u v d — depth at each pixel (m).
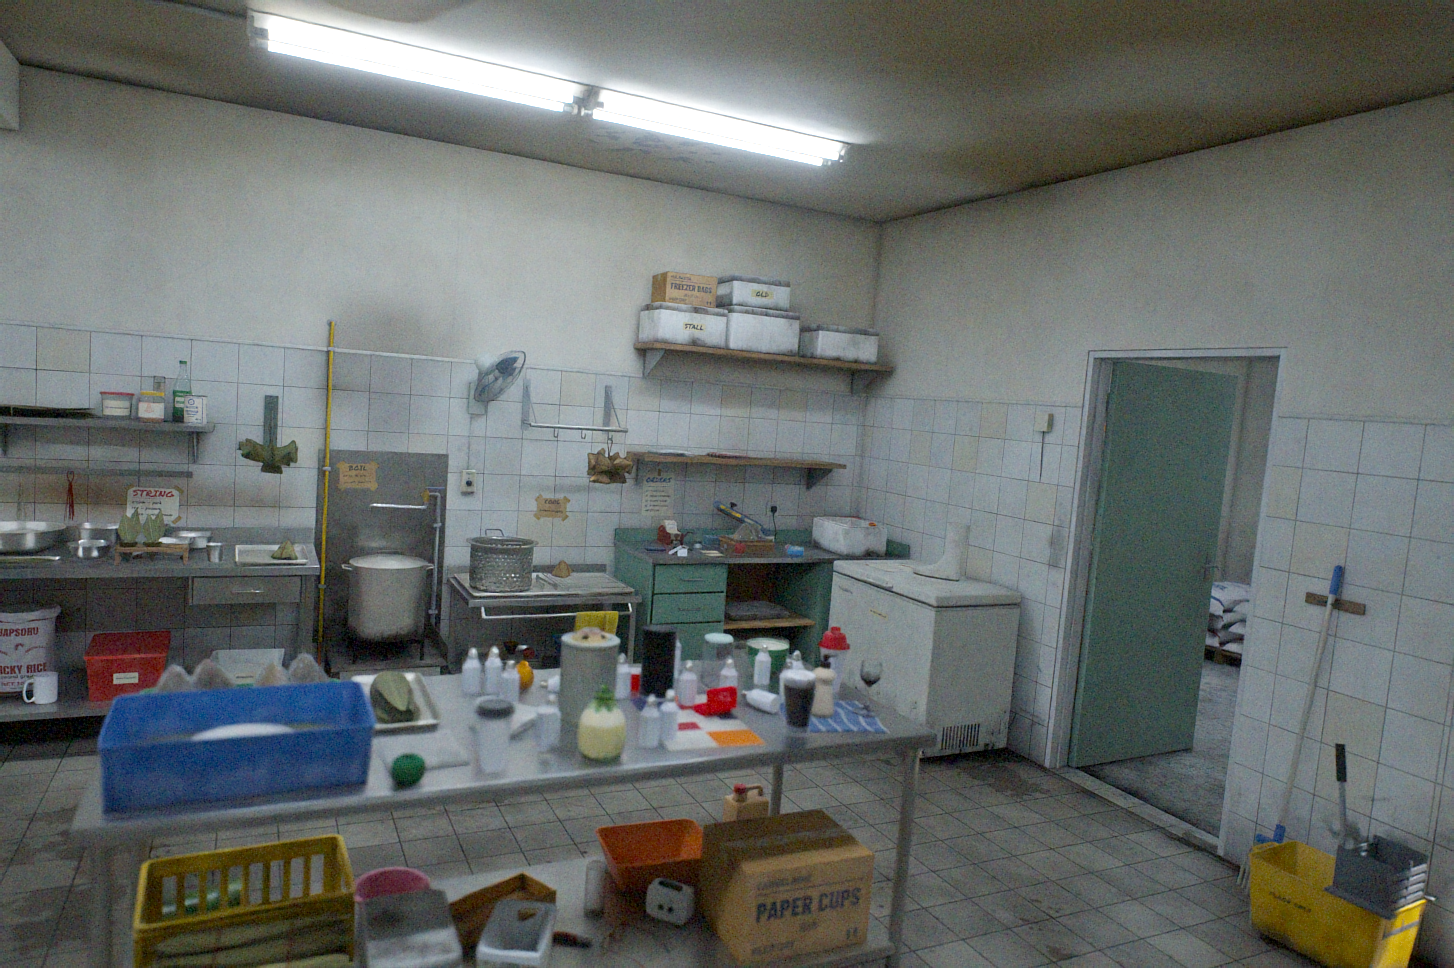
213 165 4.410
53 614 4.041
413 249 4.836
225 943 2.112
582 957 2.492
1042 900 3.373
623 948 2.546
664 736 2.386
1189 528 4.904
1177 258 4.096
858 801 4.110
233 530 4.598
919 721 4.575
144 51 3.763
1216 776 4.744
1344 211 3.469
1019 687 4.862
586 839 3.573
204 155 4.390
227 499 4.592
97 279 4.263
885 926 3.124
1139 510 4.705
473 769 2.127
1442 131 3.187
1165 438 4.736
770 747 2.403
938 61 3.235
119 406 4.214
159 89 4.277
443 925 2.241
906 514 5.744
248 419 4.593
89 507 4.348
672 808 3.900
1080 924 3.229
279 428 4.657
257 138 4.476
